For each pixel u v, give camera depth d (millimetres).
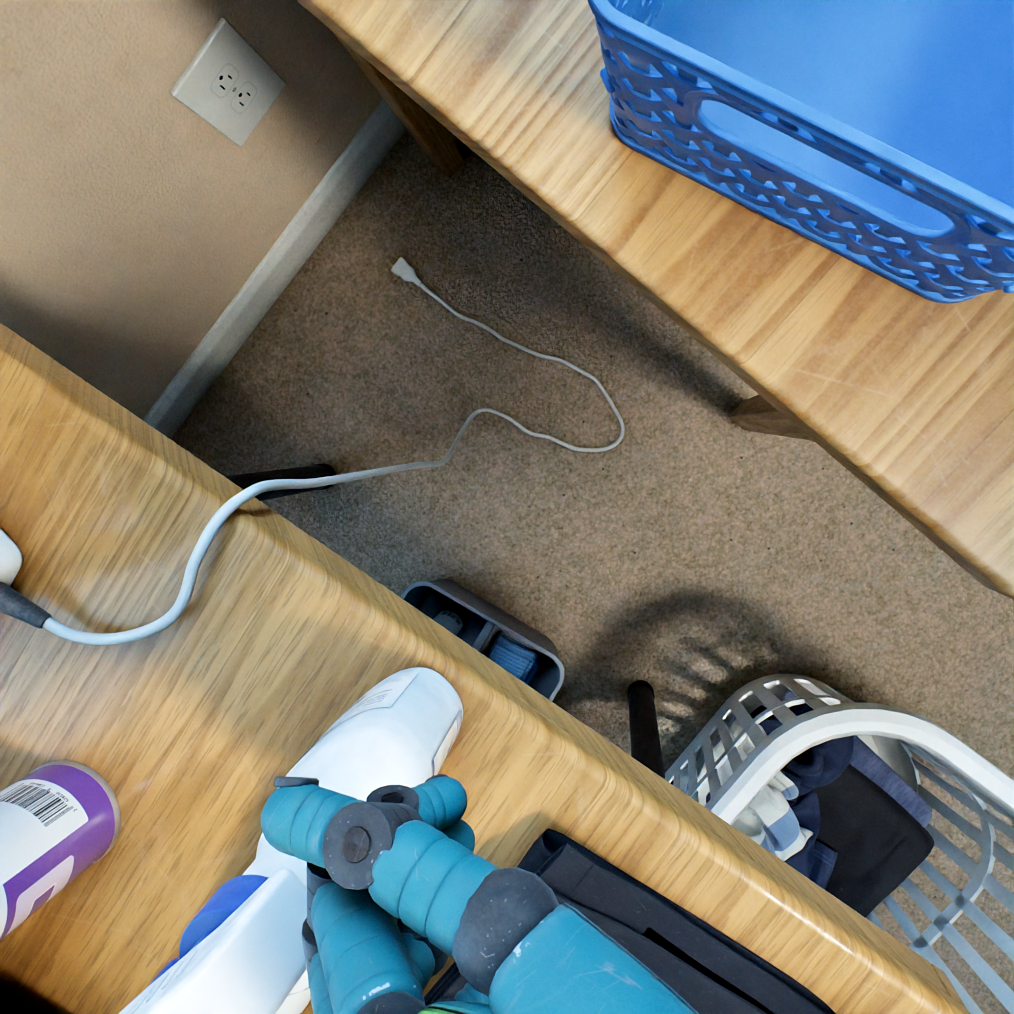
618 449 1111
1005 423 336
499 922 137
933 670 1086
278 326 1156
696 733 1137
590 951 132
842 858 993
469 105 351
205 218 896
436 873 147
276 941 202
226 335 1106
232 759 421
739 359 348
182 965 203
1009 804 702
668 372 1092
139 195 783
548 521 1134
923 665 1087
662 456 1104
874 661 1095
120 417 440
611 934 378
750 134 331
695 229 344
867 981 389
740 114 331
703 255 345
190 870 431
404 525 1162
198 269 957
